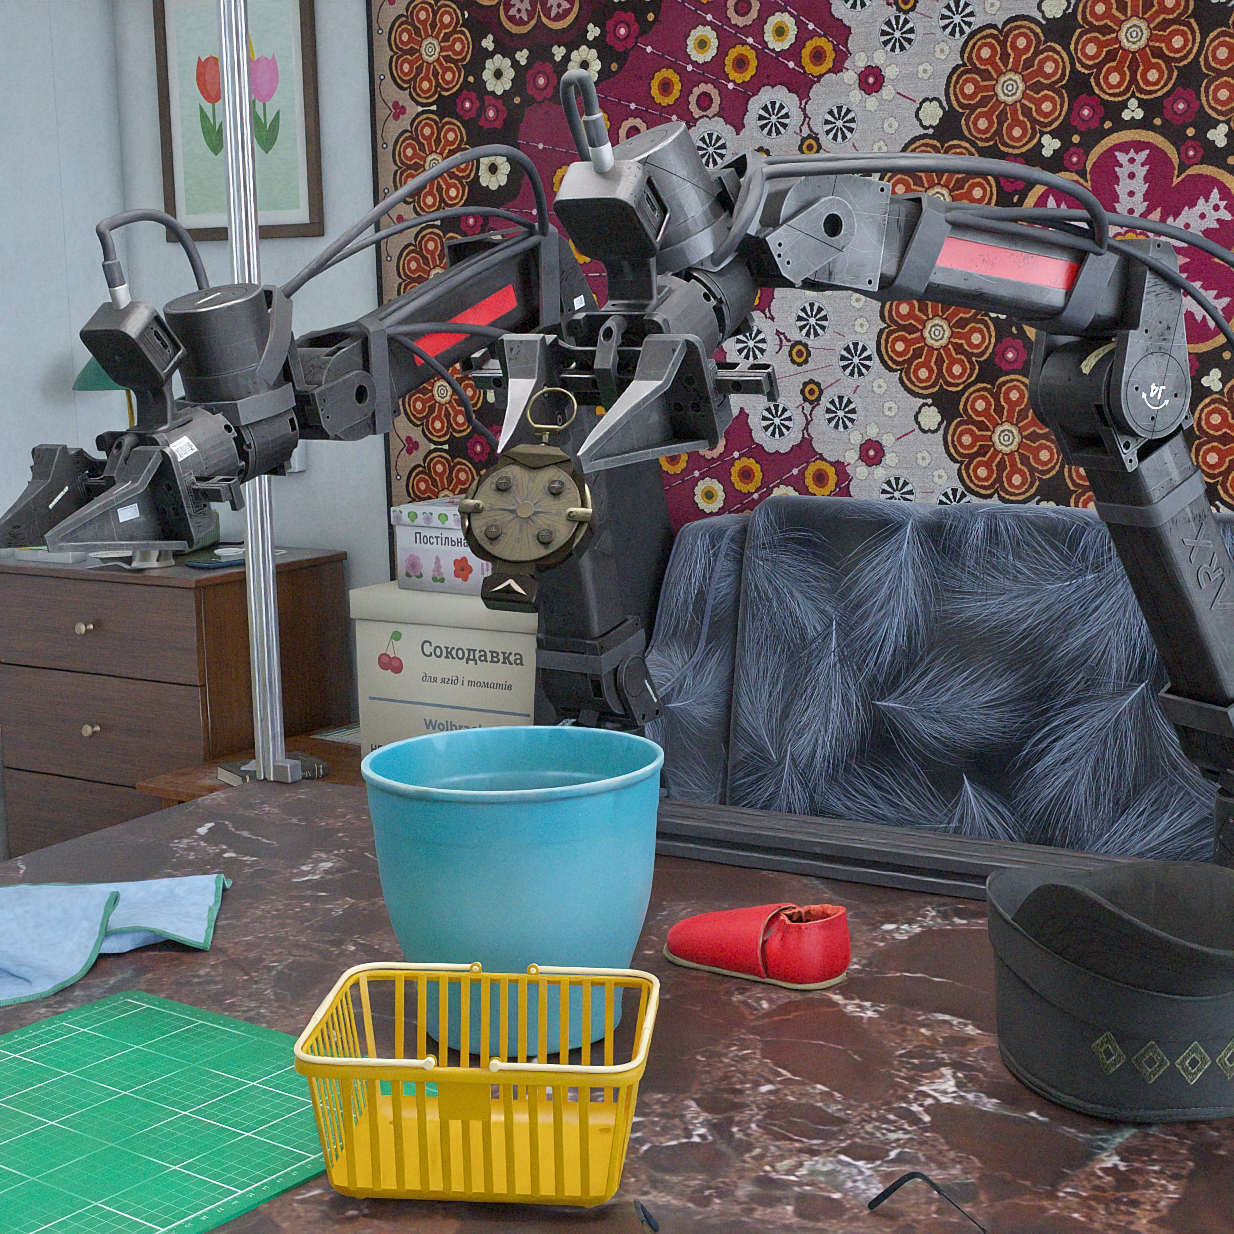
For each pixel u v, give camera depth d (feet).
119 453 3.902
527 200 12.233
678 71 11.526
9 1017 4.161
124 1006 4.188
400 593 11.495
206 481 3.850
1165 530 4.139
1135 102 10.153
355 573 13.438
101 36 13.811
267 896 4.956
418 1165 3.373
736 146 11.394
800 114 11.160
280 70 13.107
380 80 12.684
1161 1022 3.410
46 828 13.235
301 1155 3.445
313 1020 3.309
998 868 4.749
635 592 11.087
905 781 10.444
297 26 12.978
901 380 11.072
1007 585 10.154
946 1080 3.725
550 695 5.280
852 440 11.281
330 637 13.267
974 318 10.792
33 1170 3.409
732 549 11.065
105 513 3.767
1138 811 9.768
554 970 3.557
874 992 4.194
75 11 13.605
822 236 3.601
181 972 4.414
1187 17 9.950
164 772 12.557
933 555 10.399
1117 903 4.056
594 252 3.399
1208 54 9.922
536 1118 3.154
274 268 13.427
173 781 11.802
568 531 3.138
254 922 4.754
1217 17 9.875
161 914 4.648
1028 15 10.387
